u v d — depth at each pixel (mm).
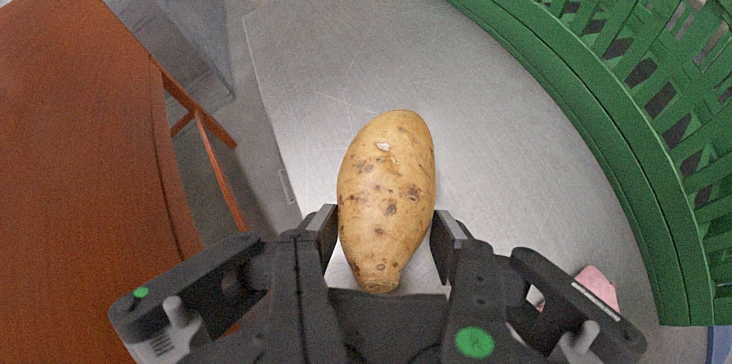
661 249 101
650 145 97
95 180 238
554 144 177
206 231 1191
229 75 1519
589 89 141
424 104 207
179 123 988
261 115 1376
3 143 78
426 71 219
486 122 193
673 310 81
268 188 1209
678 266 81
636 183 122
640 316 110
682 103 57
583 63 133
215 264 65
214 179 1287
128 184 314
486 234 165
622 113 116
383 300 57
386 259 102
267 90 242
